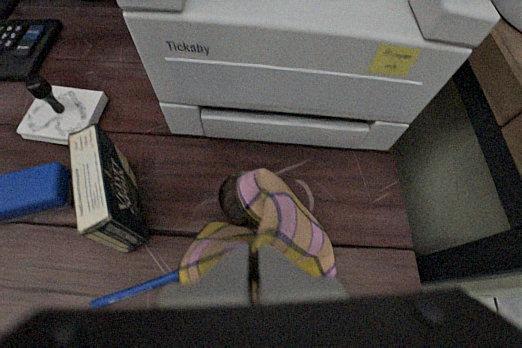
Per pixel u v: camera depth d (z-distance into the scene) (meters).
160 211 0.301
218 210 0.307
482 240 0.264
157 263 0.276
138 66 0.402
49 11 0.453
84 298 0.255
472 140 0.323
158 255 0.280
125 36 0.432
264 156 0.344
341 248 0.296
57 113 0.326
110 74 0.391
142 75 0.394
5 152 0.321
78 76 0.386
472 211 0.317
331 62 0.231
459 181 0.343
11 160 0.317
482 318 0.050
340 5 0.219
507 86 0.226
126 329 0.052
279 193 0.178
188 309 0.059
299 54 0.225
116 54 0.411
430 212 0.400
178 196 0.311
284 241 0.165
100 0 0.472
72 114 0.330
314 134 0.324
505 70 0.228
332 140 0.334
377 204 0.324
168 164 0.329
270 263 0.103
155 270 0.273
